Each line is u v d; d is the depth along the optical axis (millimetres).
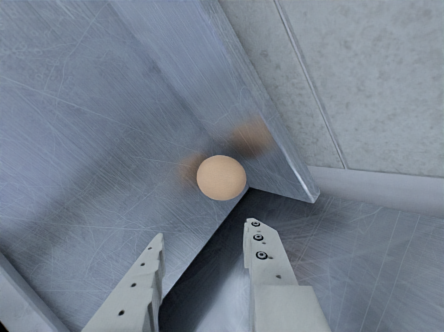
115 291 67
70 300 153
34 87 136
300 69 144
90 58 152
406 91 113
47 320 135
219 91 147
